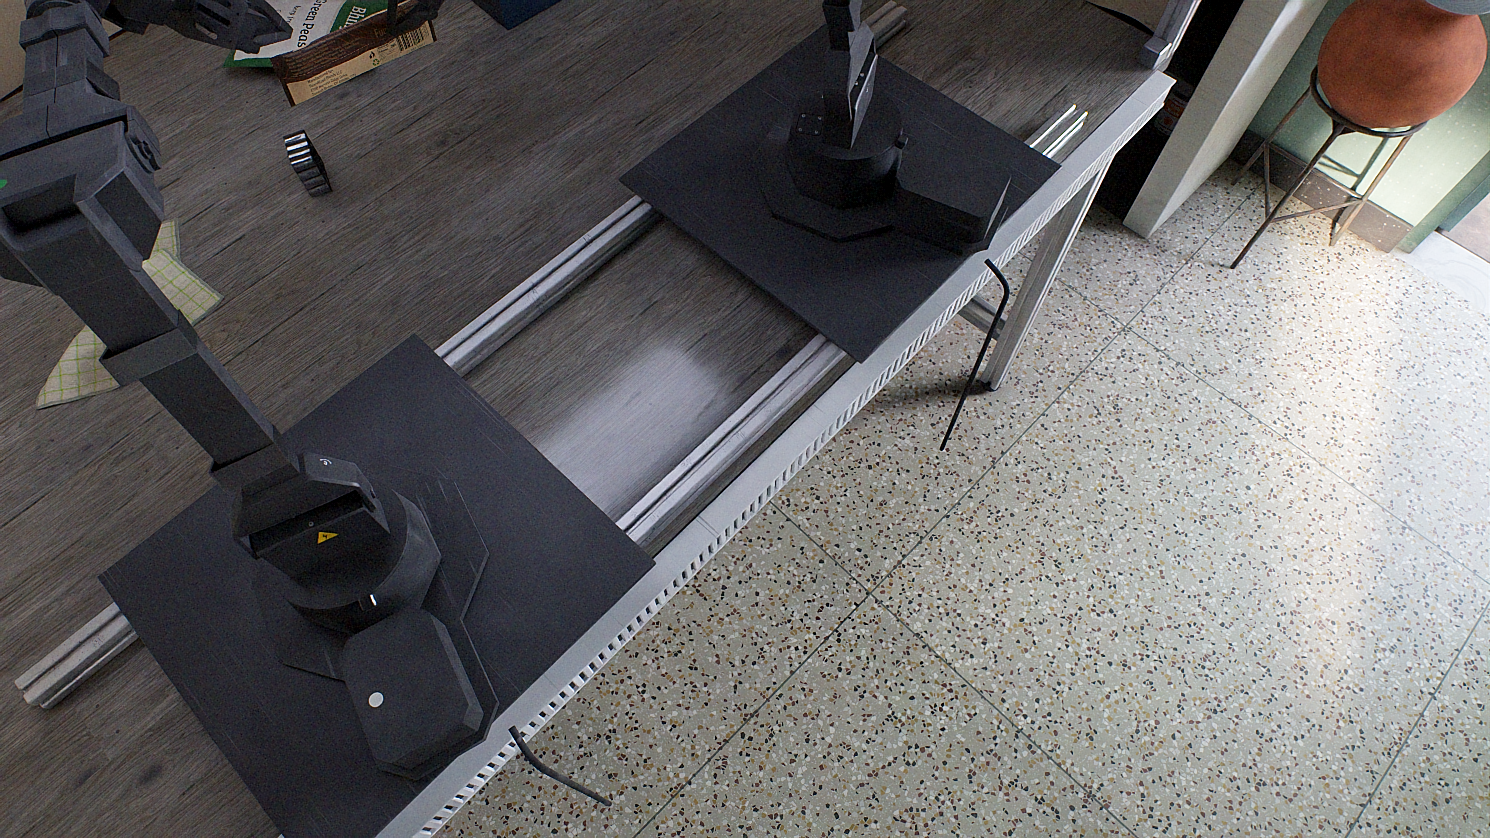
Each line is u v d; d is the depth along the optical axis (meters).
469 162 1.117
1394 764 1.622
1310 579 1.792
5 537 0.885
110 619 0.816
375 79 1.191
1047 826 1.583
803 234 1.010
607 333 0.993
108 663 0.824
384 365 0.934
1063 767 1.630
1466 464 1.909
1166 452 1.931
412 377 0.926
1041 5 1.248
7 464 0.924
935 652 1.733
